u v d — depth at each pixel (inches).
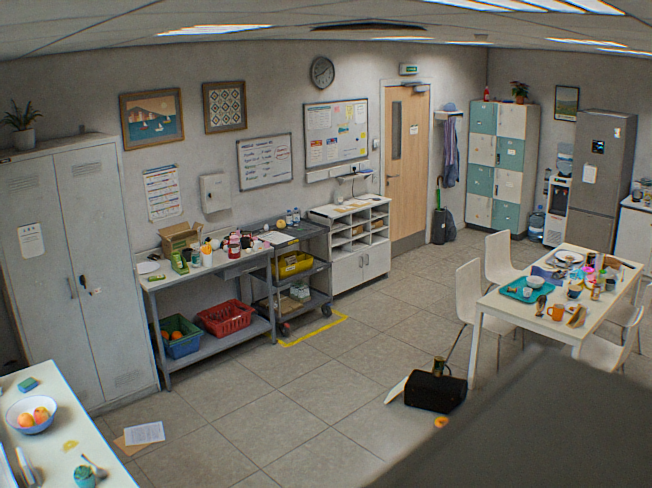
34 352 117.14
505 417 16.94
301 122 185.99
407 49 216.56
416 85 226.41
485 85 267.33
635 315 148.68
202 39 139.56
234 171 171.15
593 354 129.28
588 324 120.97
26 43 75.68
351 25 97.37
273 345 172.56
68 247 118.60
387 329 180.97
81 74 127.39
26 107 119.06
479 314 136.70
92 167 118.21
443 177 258.04
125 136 140.66
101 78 131.76
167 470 116.17
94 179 119.46
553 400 17.57
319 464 119.21
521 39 149.04
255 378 154.37
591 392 17.76
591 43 138.35
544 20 76.49
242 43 160.47
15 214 107.18
